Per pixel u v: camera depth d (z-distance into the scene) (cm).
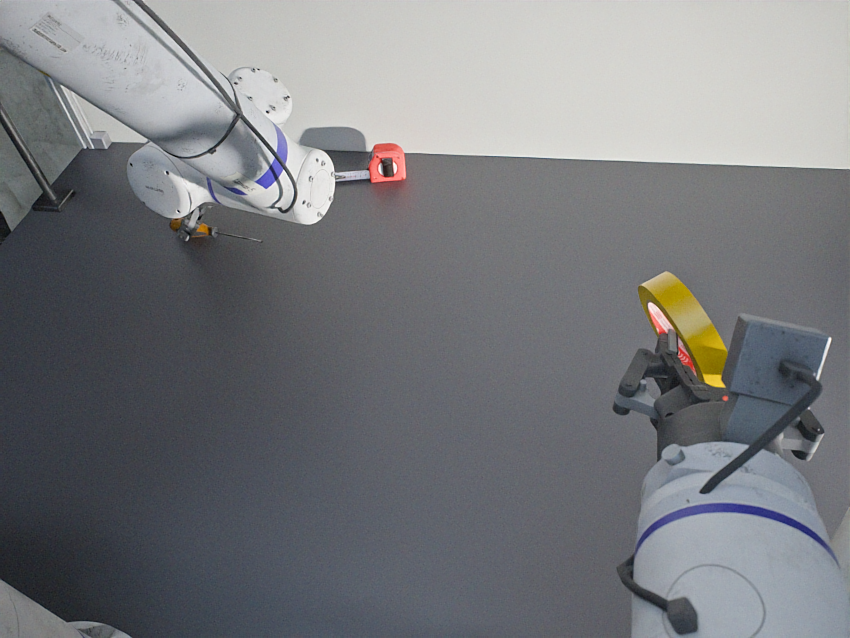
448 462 85.0
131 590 75.7
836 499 79.2
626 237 112.6
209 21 117.1
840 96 112.2
